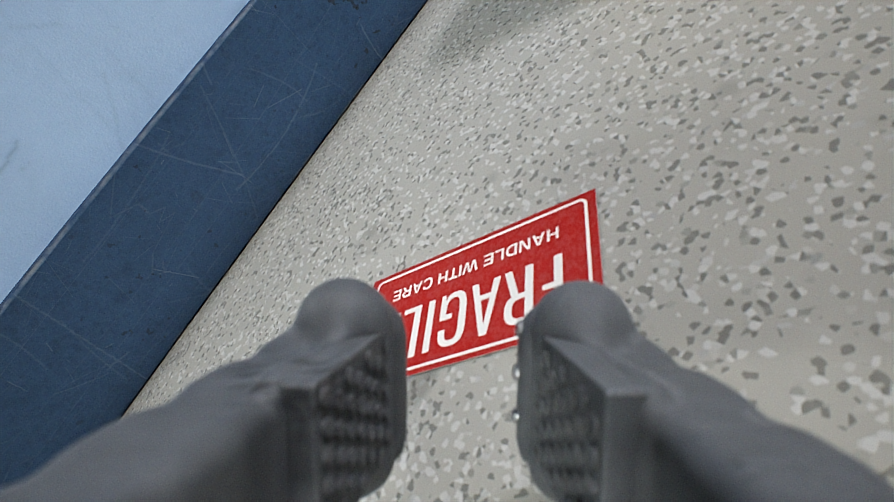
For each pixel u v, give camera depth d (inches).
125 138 13.13
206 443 2.37
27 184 12.19
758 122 5.99
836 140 5.27
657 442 2.66
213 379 3.08
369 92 15.00
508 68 10.53
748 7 7.14
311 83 14.68
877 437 3.79
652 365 3.42
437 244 8.71
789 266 4.88
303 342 3.76
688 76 7.14
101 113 12.78
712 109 6.54
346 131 14.42
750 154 5.83
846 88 5.51
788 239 5.03
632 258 6.07
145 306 13.22
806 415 4.15
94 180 12.90
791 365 4.42
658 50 7.86
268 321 11.06
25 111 11.97
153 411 2.65
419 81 13.10
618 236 6.38
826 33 6.07
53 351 12.28
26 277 11.82
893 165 4.77
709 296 5.22
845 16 6.02
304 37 14.39
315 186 13.62
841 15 6.07
